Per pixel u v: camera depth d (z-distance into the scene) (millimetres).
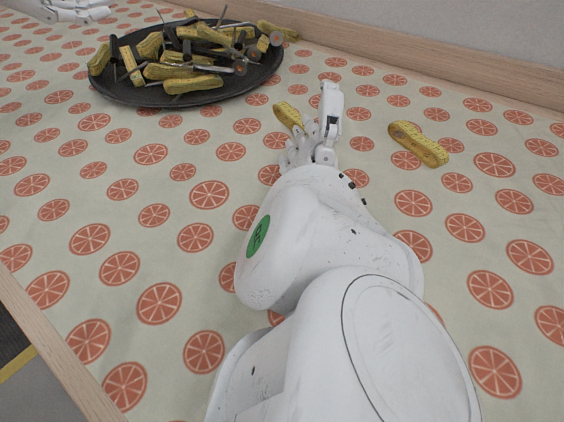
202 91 580
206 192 415
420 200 397
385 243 181
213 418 138
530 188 406
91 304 316
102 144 489
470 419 105
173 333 295
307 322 105
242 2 774
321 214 164
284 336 126
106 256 353
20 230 381
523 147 460
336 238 160
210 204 401
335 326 101
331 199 198
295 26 724
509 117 510
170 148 478
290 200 163
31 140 501
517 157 445
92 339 293
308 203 159
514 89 536
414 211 385
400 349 110
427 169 434
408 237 360
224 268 339
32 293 326
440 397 105
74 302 318
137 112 547
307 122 380
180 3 912
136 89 591
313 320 104
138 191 420
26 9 327
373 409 88
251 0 754
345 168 439
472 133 484
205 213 391
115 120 532
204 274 335
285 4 726
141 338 293
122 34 783
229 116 532
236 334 293
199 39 696
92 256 354
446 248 349
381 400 91
